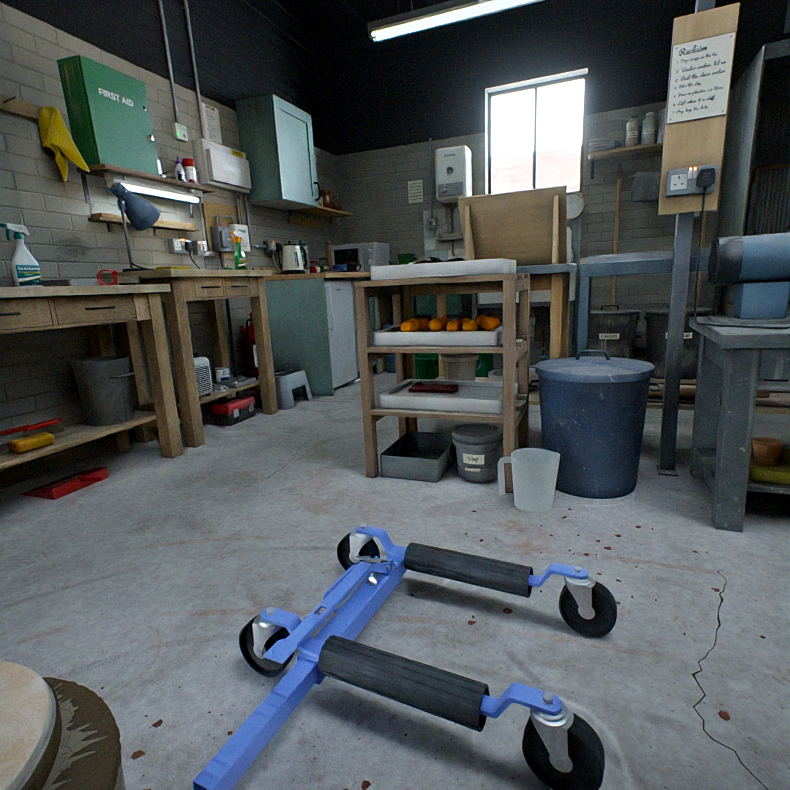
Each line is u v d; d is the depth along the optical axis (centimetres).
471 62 429.6
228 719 99.0
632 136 386.6
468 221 221.8
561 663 108.6
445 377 274.4
